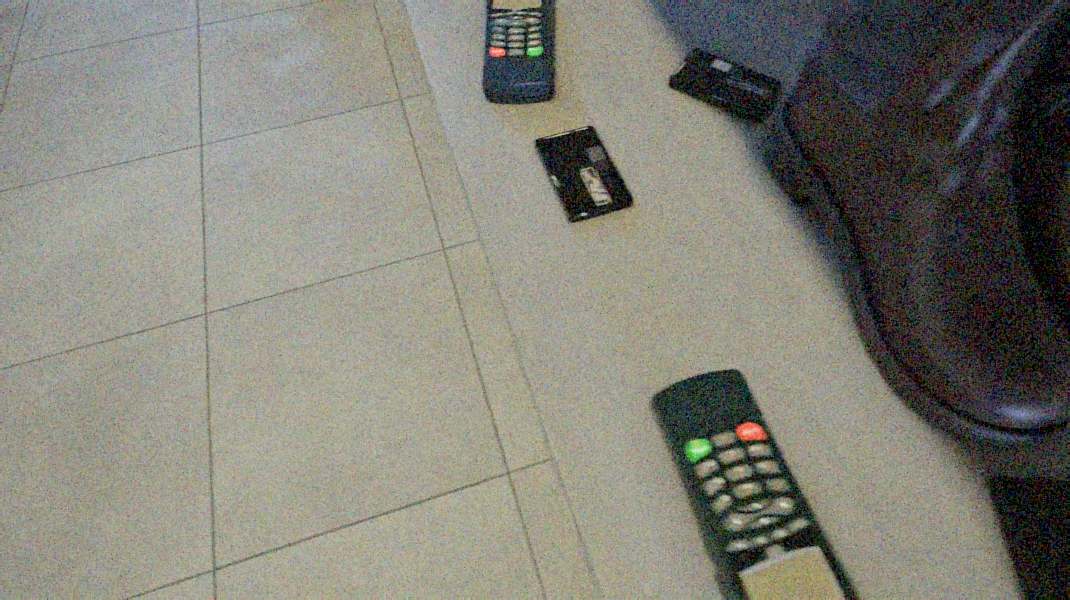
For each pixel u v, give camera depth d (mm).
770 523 276
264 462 531
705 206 400
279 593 476
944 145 289
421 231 663
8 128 754
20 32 858
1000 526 295
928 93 282
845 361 341
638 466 311
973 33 251
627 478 308
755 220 394
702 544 291
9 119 763
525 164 421
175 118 761
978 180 295
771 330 352
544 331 352
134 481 523
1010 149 289
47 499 515
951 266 298
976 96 270
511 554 491
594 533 294
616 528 295
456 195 689
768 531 275
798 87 367
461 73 472
